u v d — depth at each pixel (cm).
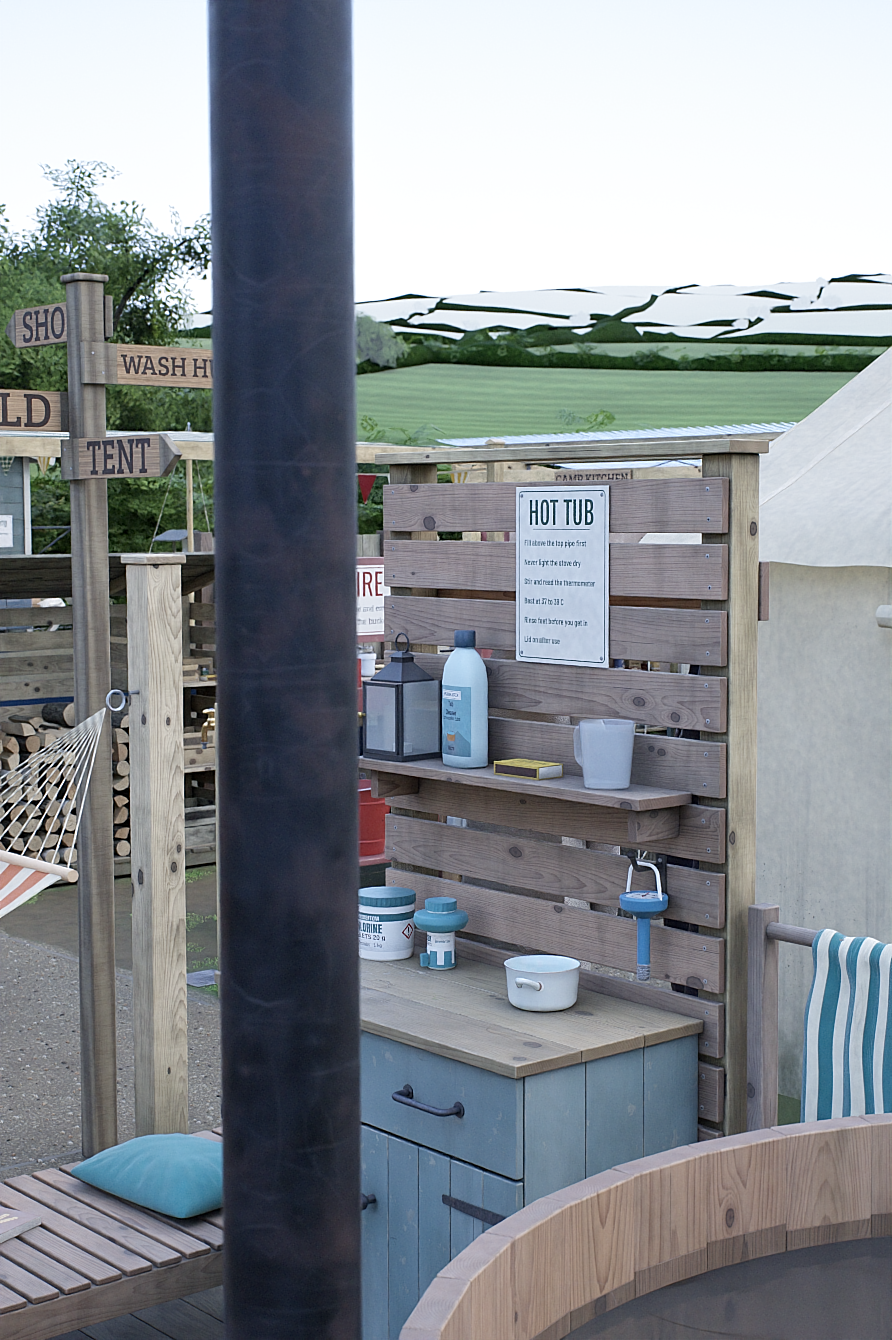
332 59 106.6
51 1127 566.2
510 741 370.0
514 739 369.1
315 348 107.0
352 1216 112.7
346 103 107.9
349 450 109.5
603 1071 322.6
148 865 495.8
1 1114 578.7
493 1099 314.8
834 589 519.4
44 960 777.8
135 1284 374.8
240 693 108.8
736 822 333.2
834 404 593.8
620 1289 235.5
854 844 519.9
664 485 336.5
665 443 335.0
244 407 107.2
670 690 338.0
